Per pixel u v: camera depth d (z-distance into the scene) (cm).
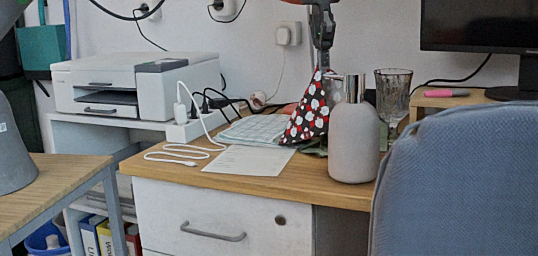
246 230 84.9
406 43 121.6
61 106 131.7
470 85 117.5
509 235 27.9
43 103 187.9
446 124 28.0
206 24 145.3
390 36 122.9
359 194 72.5
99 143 154.6
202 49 148.3
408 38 121.1
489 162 26.8
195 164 87.6
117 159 155.3
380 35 124.0
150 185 92.0
